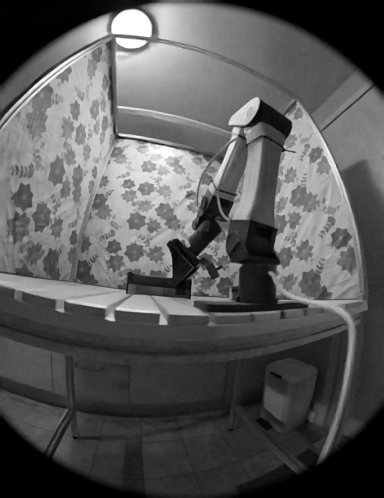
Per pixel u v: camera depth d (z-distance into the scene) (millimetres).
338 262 404
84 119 461
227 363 899
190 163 988
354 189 653
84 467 279
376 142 470
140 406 746
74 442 392
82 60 274
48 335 133
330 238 442
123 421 647
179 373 808
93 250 719
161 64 705
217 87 862
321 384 638
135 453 434
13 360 544
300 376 627
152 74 776
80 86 341
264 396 751
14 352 560
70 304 135
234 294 544
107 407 690
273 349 194
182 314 164
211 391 822
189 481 308
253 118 232
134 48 567
